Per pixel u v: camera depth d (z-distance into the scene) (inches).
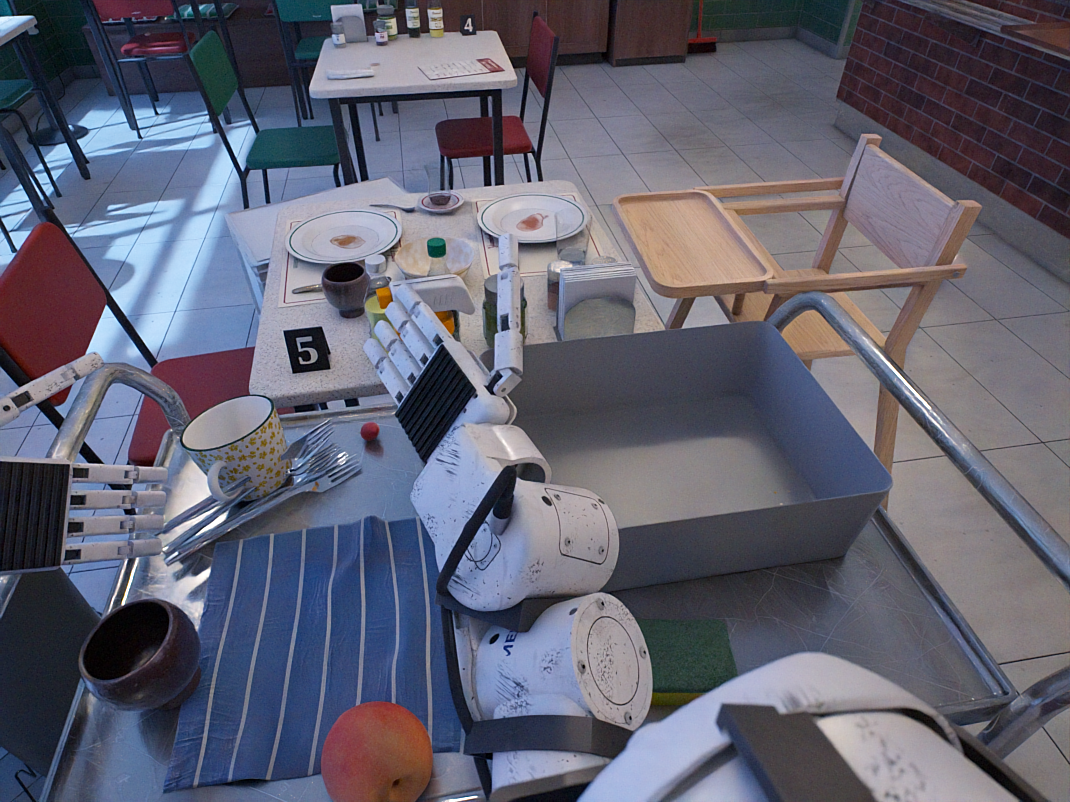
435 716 22.37
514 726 14.29
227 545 27.72
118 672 22.42
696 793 4.50
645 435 32.32
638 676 15.50
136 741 21.93
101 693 20.23
